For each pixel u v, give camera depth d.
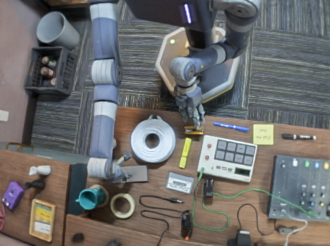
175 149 1.064
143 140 1.047
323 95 1.637
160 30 1.910
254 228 0.972
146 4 0.757
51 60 1.983
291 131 0.979
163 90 1.863
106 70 0.804
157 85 1.875
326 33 1.662
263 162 0.990
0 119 1.693
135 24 1.956
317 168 0.901
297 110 1.667
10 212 1.131
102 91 0.820
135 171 1.072
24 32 1.798
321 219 0.878
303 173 0.911
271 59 1.731
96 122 0.813
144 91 1.890
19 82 1.845
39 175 1.112
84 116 1.967
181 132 1.065
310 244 0.918
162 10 0.769
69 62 1.929
